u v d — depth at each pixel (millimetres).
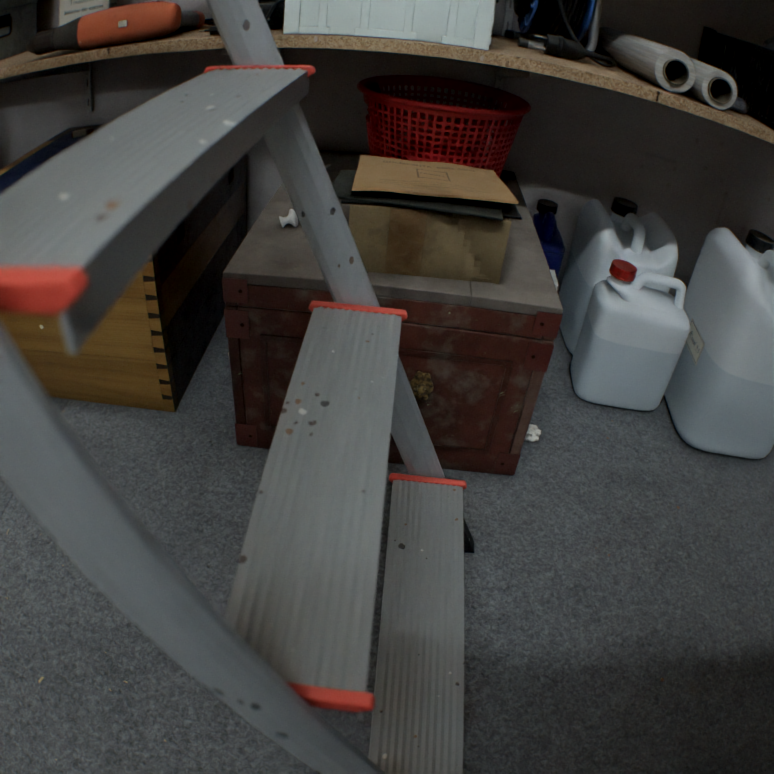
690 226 1255
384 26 688
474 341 809
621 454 1035
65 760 536
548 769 605
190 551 803
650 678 701
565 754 620
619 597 804
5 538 762
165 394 986
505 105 1124
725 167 1141
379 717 511
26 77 838
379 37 697
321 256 558
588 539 883
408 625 591
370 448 444
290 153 486
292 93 390
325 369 511
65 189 204
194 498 875
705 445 1038
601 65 800
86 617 695
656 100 692
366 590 354
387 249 765
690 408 1035
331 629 330
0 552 741
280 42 684
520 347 810
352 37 678
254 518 387
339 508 399
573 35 782
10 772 500
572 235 1310
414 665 556
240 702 262
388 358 529
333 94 1132
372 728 503
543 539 878
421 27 686
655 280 999
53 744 548
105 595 726
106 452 923
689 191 1197
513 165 1214
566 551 864
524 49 802
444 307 778
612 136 1141
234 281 768
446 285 779
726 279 916
